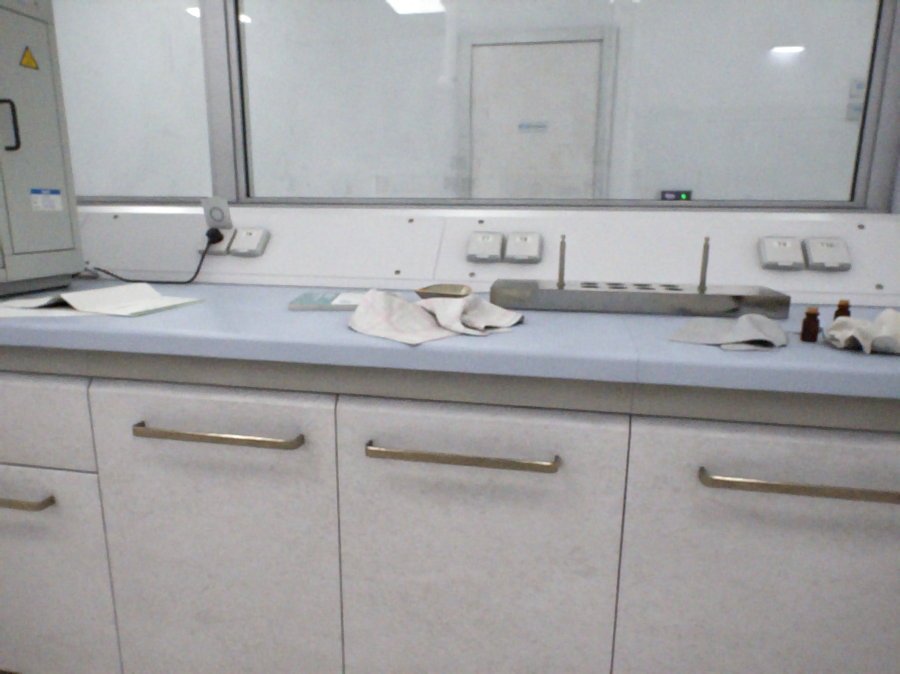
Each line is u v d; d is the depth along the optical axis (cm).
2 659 125.1
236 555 108.2
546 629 99.4
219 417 102.9
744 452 87.2
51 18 135.0
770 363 81.0
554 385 91.3
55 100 137.1
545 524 95.5
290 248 157.8
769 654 92.9
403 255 151.3
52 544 115.9
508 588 99.1
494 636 101.5
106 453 109.0
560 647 99.6
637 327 103.3
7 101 123.2
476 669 103.6
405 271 148.2
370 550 102.6
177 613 113.6
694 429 88.4
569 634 98.8
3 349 109.5
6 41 124.7
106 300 118.9
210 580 110.5
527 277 142.3
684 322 108.2
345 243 156.3
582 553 95.3
